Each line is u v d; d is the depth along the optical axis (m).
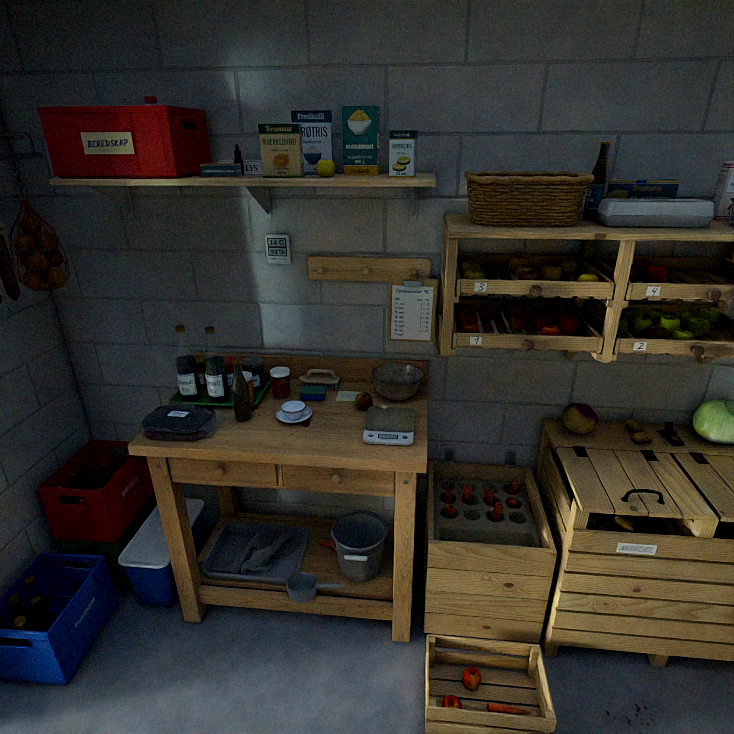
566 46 1.517
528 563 1.737
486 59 1.553
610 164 1.638
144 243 1.923
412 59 1.574
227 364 1.932
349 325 1.974
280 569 2.070
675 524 1.766
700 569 1.618
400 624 1.905
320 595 2.148
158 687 1.791
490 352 1.958
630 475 1.699
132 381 2.195
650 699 1.743
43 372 2.030
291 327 2.004
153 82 1.682
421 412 1.817
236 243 1.884
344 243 1.840
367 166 1.597
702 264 1.716
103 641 1.957
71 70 1.696
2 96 1.753
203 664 1.869
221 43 1.612
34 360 1.982
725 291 1.401
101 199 1.869
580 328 1.679
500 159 1.667
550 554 1.710
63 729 1.666
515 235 1.389
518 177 1.392
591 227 1.450
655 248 1.732
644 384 1.945
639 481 1.669
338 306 1.946
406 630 1.916
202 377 1.968
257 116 1.692
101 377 2.205
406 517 1.684
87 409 2.285
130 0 1.590
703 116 1.557
